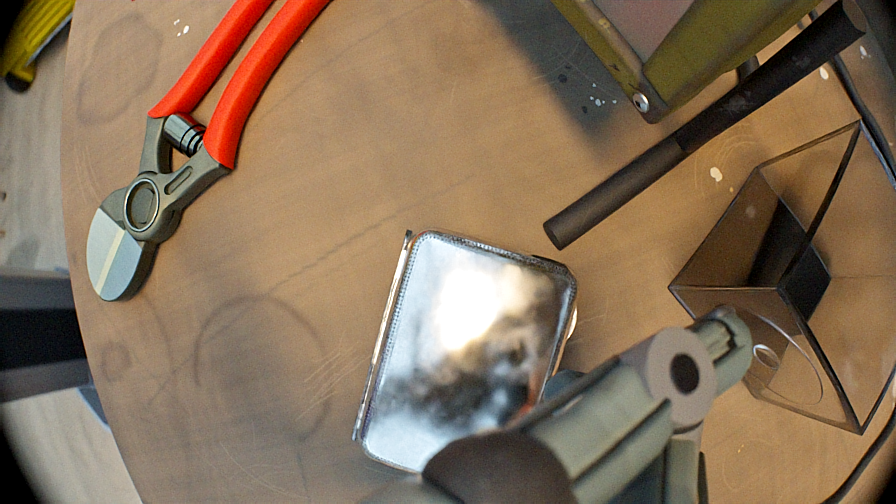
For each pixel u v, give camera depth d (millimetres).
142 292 173
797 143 175
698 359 64
